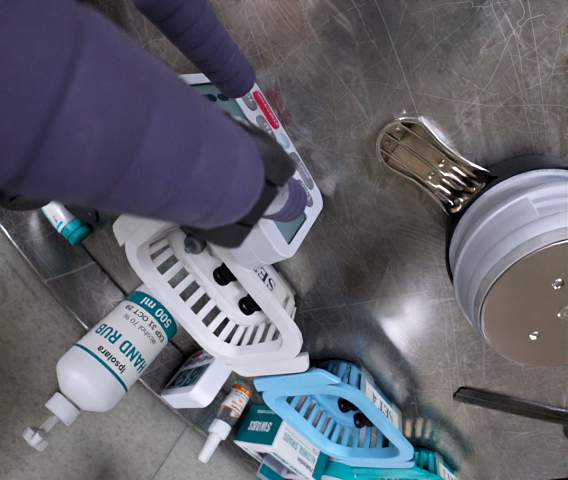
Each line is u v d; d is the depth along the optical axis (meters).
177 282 0.302
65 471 0.240
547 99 0.113
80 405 0.219
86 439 0.271
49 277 0.304
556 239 0.085
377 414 0.221
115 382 0.236
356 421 0.282
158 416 0.341
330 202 0.189
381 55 0.134
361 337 0.242
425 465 0.322
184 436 0.352
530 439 0.235
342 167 0.173
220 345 0.262
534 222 0.094
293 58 0.150
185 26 0.061
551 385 0.193
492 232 0.109
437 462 0.288
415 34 0.123
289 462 0.320
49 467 0.231
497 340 0.114
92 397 0.218
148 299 0.296
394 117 0.148
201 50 0.070
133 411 0.323
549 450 0.233
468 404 0.239
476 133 0.135
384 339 0.234
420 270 0.189
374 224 0.185
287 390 0.248
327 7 0.130
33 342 0.275
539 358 0.109
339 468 0.376
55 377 0.277
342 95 0.152
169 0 0.053
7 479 0.198
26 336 0.272
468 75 0.123
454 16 0.112
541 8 0.094
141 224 0.204
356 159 0.168
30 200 0.059
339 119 0.159
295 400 0.293
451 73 0.126
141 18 0.166
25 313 0.280
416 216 0.171
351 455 0.287
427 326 0.210
